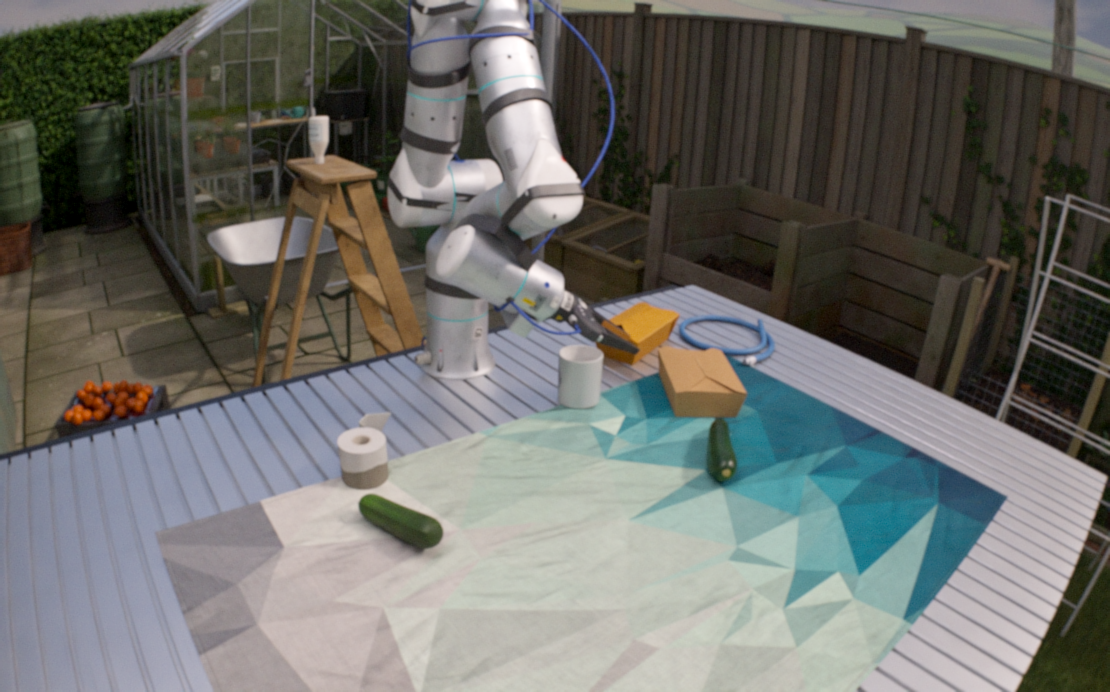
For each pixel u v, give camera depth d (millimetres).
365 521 960
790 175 3649
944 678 680
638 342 1436
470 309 1346
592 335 1150
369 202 1948
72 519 871
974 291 2242
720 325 1719
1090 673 1417
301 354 3295
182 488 985
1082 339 2459
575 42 4707
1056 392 2618
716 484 1085
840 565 896
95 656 648
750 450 1181
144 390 2498
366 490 1029
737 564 906
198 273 3784
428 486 1050
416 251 4915
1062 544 897
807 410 1322
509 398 1323
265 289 2878
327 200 1889
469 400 1308
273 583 822
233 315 3715
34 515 859
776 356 1559
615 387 1381
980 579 842
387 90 7051
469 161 1277
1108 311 2291
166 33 5532
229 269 2975
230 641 719
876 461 1150
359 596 820
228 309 3750
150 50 5324
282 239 2149
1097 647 1474
